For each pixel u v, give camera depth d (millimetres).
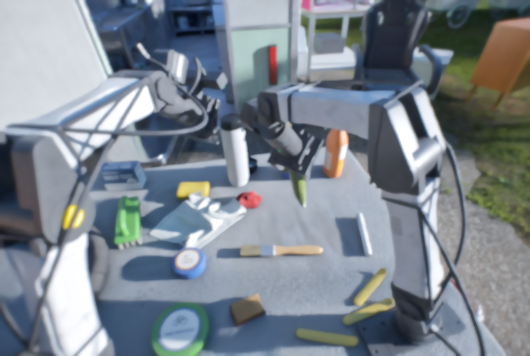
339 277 607
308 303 563
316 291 583
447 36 5647
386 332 504
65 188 282
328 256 652
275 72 2373
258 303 547
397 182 338
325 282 599
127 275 625
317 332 513
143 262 651
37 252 277
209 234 698
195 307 537
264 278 611
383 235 697
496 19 7087
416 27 2258
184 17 6075
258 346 501
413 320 433
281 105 460
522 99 3057
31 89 1986
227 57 2796
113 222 757
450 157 359
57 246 293
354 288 586
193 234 675
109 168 823
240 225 737
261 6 2051
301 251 652
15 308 568
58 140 281
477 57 4398
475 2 6184
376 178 361
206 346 503
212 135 649
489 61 2697
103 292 593
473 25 6513
